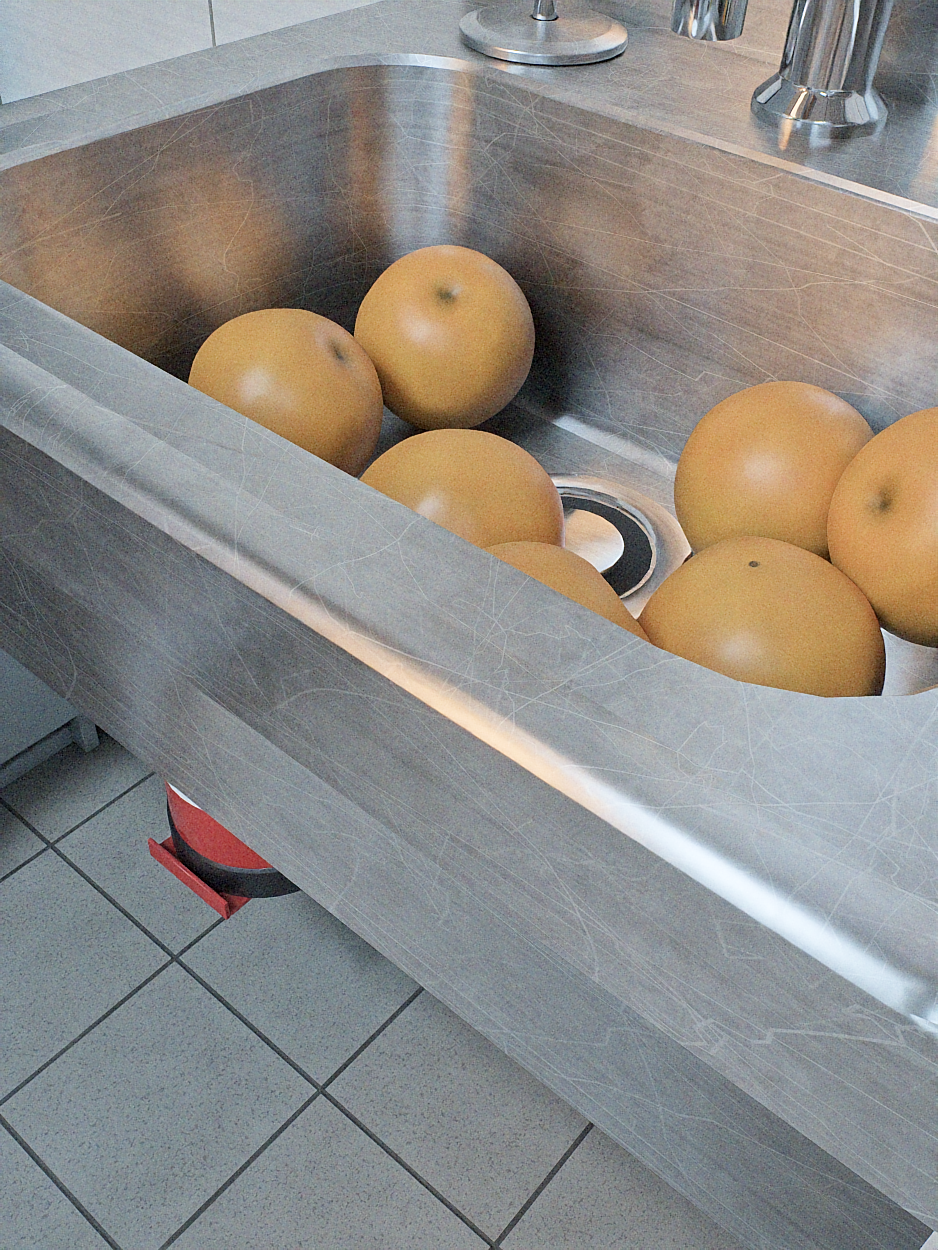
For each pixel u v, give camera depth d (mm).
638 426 473
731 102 430
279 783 267
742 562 326
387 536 235
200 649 254
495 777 202
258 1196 983
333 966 1143
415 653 208
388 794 231
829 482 369
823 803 189
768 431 372
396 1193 989
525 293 481
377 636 212
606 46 456
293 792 264
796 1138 201
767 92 416
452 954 253
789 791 190
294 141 450
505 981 243
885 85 439
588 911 205
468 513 342
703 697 205
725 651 311
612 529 435
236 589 229
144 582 255
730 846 180
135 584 259
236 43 451
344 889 273
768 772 193
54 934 1156
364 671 213
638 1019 216
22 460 265
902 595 327
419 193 484
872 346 396
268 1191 986
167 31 709
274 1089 1051
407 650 209
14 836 1240
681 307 437
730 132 408
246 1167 1000
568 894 206
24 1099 1034
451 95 460
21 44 812
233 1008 1107
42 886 1196
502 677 205
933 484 317
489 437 360
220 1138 1017
